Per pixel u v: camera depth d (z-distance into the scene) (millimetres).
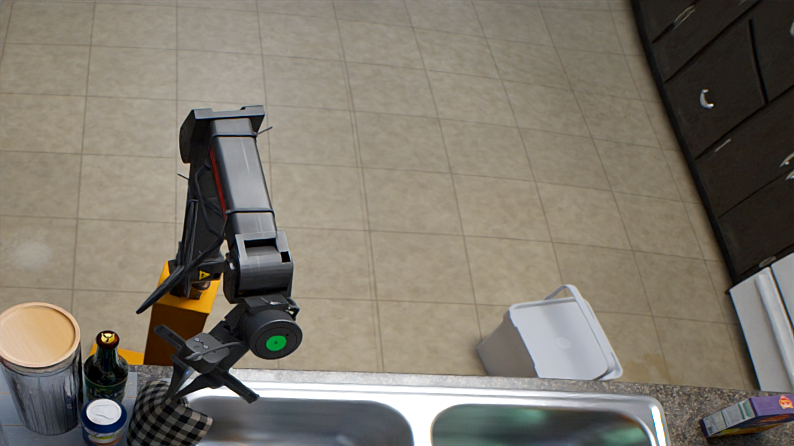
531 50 2802
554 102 2690
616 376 1960
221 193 908
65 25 2692
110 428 1025
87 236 2347
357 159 2513
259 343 865
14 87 2561
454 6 2876
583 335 2024
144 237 2356
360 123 2575
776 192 2161
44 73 2592
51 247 2326
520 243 2420
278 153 2505
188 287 1109
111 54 2642
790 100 2172
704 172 2439
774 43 2263
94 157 2462
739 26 2379
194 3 2775
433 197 2470
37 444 1128
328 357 2230
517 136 2602
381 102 2620
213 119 903
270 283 878
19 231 2341
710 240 2490
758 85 2270
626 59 2825
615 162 2594
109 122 2520
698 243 2480
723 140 2370
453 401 1187
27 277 2282
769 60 2260
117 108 2545
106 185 2422
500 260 2389
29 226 2350
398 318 2290
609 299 2359
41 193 2398
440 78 2691
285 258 880
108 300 2267
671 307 2366
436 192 2478
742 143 2287
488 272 2369
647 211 2515
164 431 1042
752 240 2239
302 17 2776
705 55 2466
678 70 2571
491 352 2180
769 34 2286
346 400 1180
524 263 2391
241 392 963
